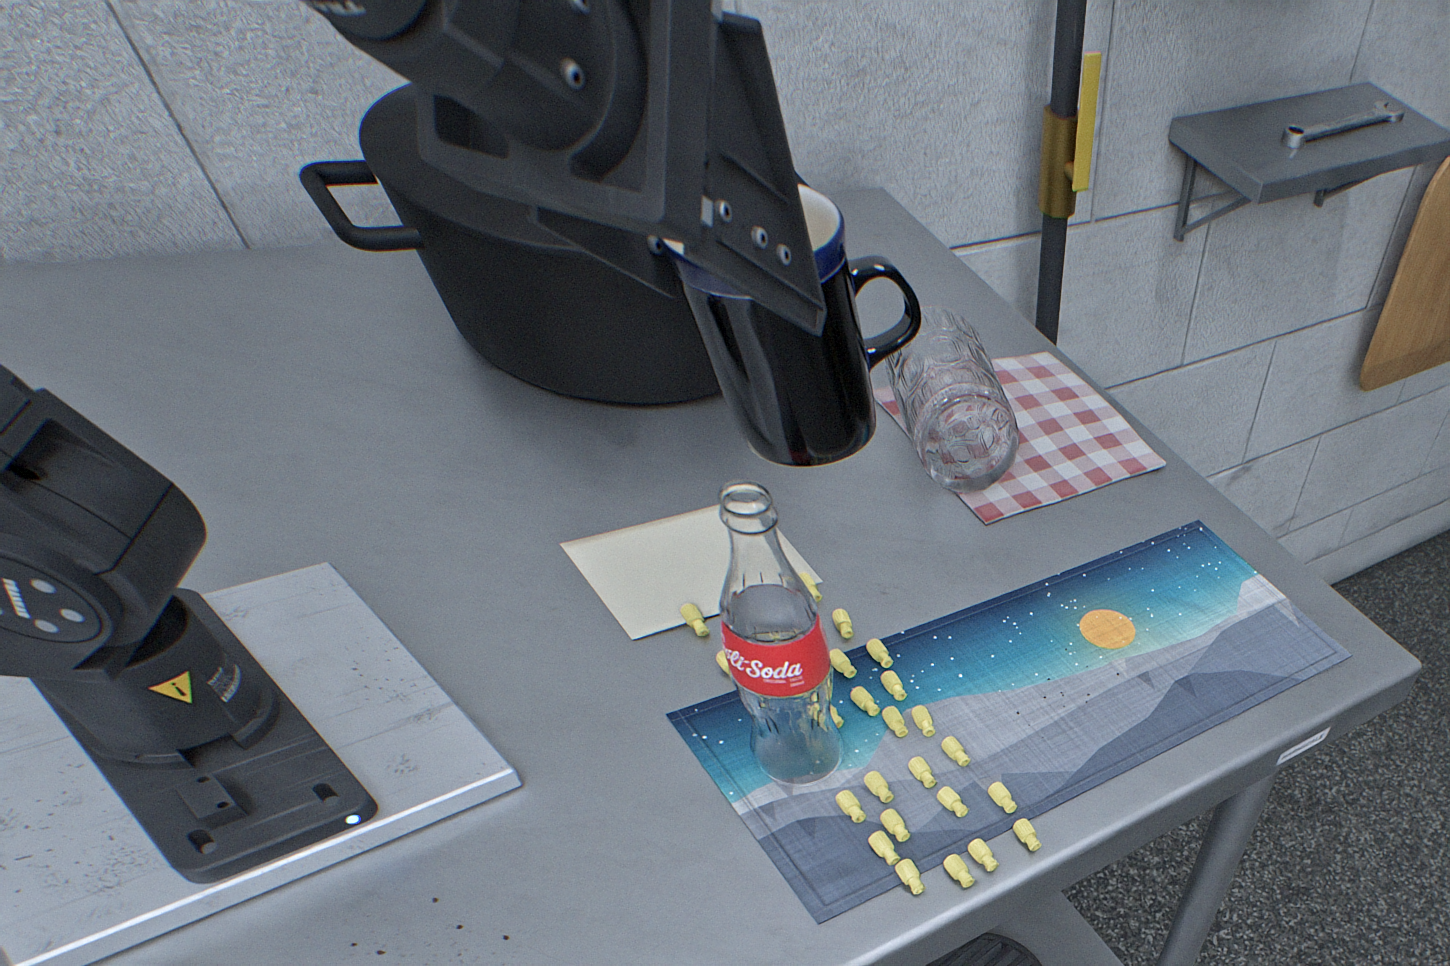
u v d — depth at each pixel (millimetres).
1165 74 1132
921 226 966
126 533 415
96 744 485
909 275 913
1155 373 1427
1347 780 1892
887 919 529
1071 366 874
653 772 561
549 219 402
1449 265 1603
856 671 621
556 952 491
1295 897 1710
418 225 663
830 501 721
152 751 484
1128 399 1429
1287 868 1745
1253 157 1146
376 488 652
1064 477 778
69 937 449
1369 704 707
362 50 308
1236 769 639
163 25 695
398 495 652
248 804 485
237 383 685
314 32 733
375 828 501
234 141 745
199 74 717
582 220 414
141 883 466
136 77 703
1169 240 1285
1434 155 1257
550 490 678
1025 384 843
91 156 715
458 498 660
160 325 703
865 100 959
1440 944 1699
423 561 624
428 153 367
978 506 741
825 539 697
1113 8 1049
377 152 662
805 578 656
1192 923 1006
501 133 372
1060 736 623
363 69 757
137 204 740
